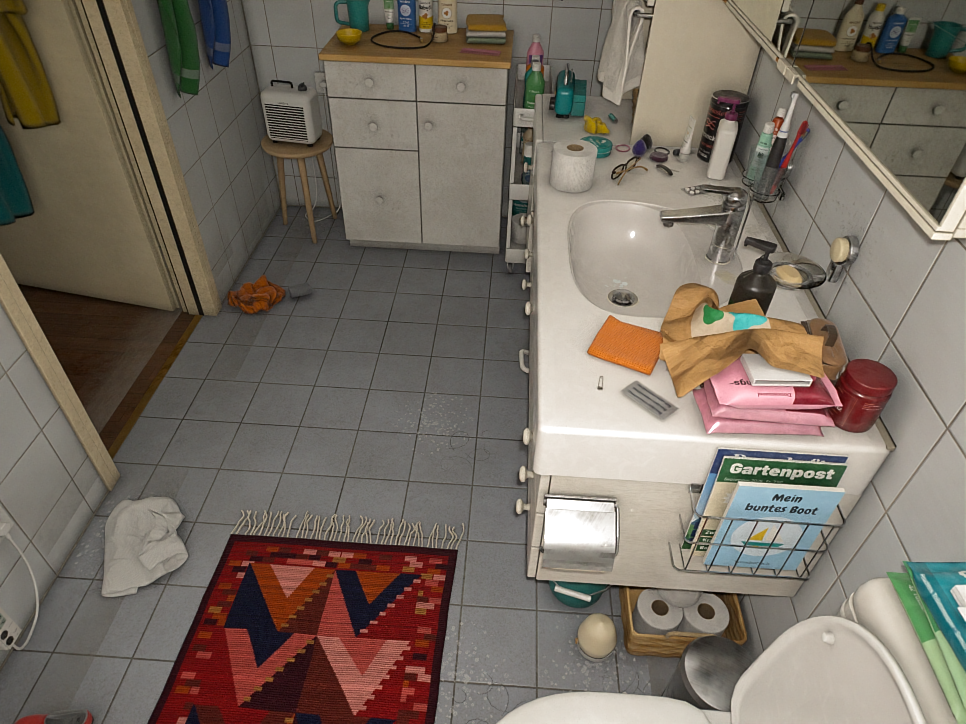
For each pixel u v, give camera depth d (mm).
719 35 1718
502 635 1679
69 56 2005
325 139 2896
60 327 2562
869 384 1017
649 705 1164
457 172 2721
